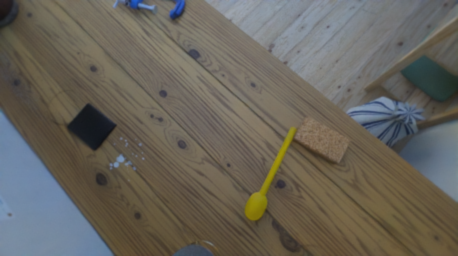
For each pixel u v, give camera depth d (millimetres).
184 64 617
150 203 535
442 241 482
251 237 505
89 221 533
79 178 559
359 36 1592
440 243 481
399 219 497
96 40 652
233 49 619
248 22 1669
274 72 596
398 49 1551
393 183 515
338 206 510
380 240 489
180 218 523
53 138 588
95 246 494
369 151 535
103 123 576
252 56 611
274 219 533
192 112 583
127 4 629
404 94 1335
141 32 650
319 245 494
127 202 539
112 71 625
